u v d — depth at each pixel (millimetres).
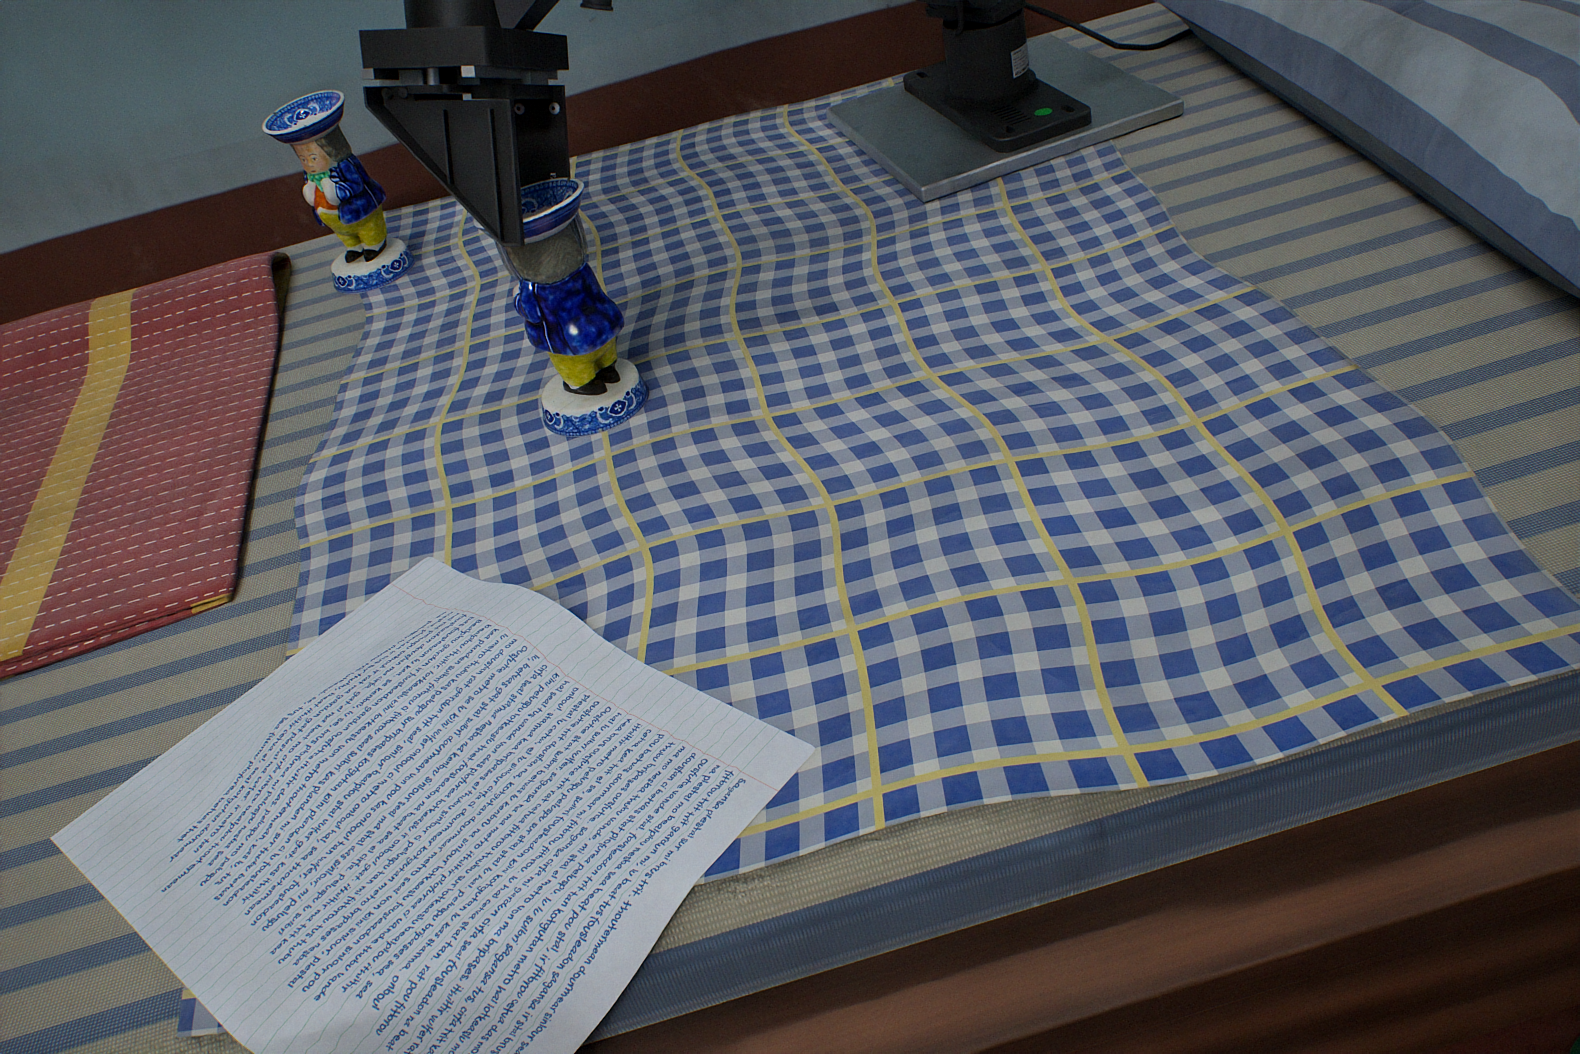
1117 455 625
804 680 547
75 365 956
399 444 782
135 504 778
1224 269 743
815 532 627
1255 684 493
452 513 709
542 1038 475
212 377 902
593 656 582
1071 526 590
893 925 489
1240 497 581
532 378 814
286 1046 462
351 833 526
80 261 1152
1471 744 495
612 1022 489
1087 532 585
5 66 1053
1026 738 496
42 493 818
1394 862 506
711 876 475
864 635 561
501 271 958
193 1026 471
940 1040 487
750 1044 503
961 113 954
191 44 1071
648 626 597
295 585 686
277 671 628
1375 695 477
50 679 665
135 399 899
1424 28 726
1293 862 516
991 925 522
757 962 485
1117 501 597
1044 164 906
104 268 1160
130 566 719
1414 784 505
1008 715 507
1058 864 487
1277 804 493
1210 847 502
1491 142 655
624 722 549
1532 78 646
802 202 942
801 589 595
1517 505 541
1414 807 524
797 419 711
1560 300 650
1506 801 517
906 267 827
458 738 555
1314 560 540
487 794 532
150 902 525
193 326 966
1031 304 756
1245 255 750
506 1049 475
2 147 1087
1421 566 524
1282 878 511
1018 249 814
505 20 655
